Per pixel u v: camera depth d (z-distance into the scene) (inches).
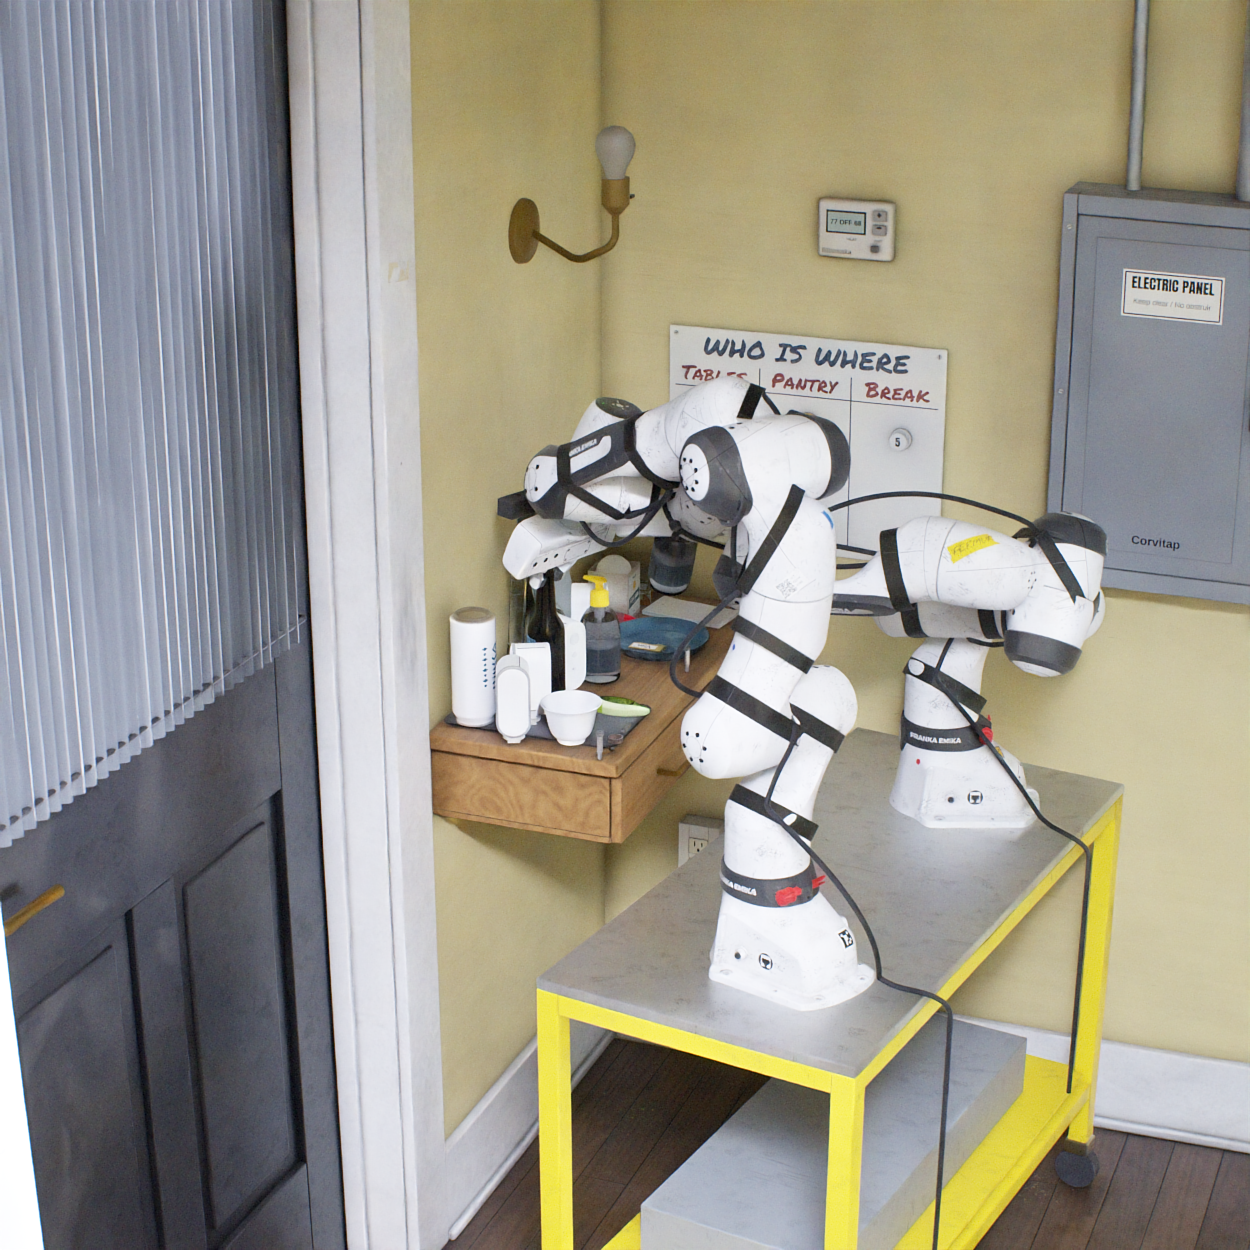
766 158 148.39
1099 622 128.93
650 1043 172.04
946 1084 121.90
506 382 143.03
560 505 128.04
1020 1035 161.48
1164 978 156.98
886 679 157.20
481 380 139.62
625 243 153.69
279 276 122.17
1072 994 159.83
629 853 168.75
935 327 148.08
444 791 140.16
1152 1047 158.87
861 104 145.04
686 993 121.43
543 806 138.03
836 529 154.64
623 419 130.49
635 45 148.97
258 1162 134.63
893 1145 136.68
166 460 114.17
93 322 106.98
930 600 125.27
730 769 117.15
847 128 145.86
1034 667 124.70
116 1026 118.36
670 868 167.94
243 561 122.75
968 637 135.95
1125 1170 156.25
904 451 151.19
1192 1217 150.96
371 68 120.36
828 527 114.53
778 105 146.96
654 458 122.10
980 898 131.04
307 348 126.32
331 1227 144.19
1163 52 137.35
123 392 109.96
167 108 110.05
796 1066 116.33
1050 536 123.73
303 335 126.14
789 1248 127.30
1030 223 143.71
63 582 107.38
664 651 149.86
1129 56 138.16
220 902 126.96
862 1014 119.32
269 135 119.57
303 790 133.88
